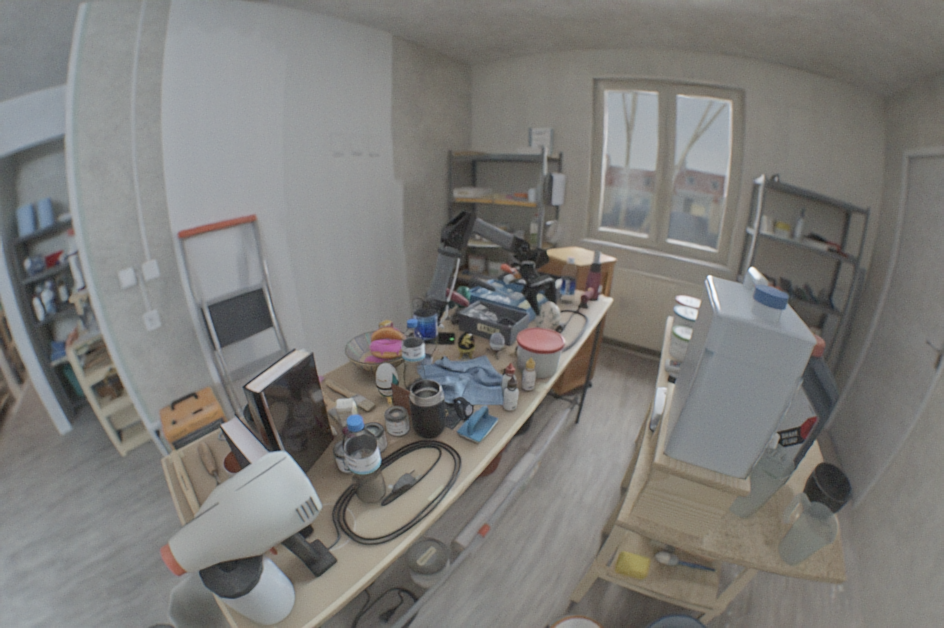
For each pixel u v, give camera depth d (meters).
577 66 2.036
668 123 1.879
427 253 2.764
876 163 0.852
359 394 0.856
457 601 0.904
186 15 0.769
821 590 0.481
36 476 0.709
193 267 1.284
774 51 1.003
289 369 0.536
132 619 0.447
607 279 1.831
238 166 1.342
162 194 1.054
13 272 0.777
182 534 0.229
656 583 0.682
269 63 1.251
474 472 0.621
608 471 1.469
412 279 2.691
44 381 1.018
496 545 1.136
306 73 1.448
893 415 0.661
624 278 2.341
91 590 0.429
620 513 0.519
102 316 0.909
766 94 1.277
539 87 2.287
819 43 0.658
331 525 0.482
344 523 0.487
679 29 1.258
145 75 0.762
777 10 0.641
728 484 0.369
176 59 0.850
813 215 1.346
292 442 0.546
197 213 1.234
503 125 2.607
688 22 1.141
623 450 1.594
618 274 2.358
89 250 0.804
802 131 1.203
